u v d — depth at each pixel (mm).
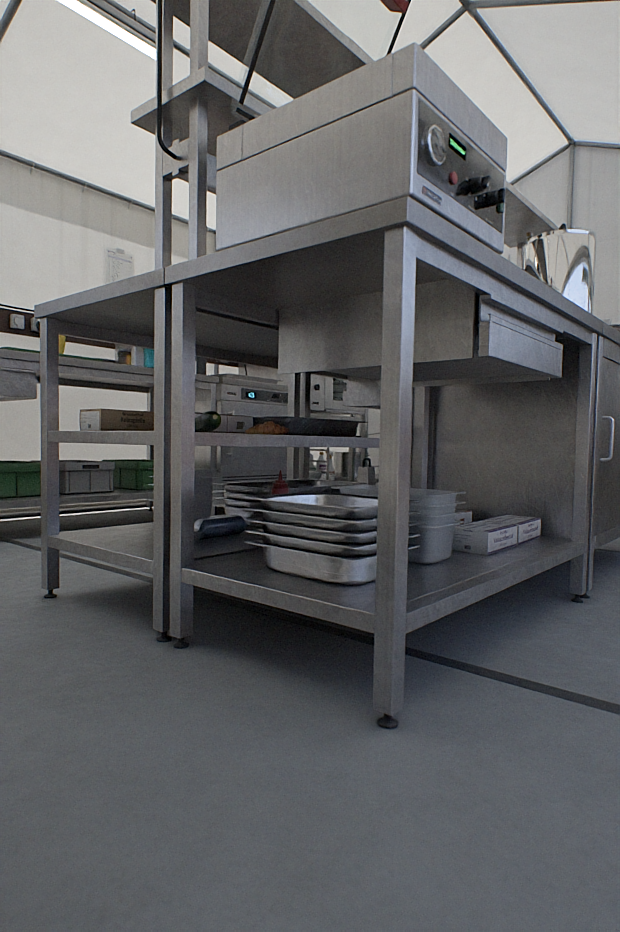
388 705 1021
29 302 3568
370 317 1422
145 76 3170
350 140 1074
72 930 595
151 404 4083
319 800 819
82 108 3255
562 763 927
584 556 1878
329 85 1101
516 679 1257
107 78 3121
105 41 2932
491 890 659
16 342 3521
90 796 819
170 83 1423
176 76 3221
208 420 1477
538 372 1506
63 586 1977
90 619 1621
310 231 1089
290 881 667
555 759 939
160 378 1415
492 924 612
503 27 3407
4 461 3255
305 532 1273
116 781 856
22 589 1928
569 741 997
